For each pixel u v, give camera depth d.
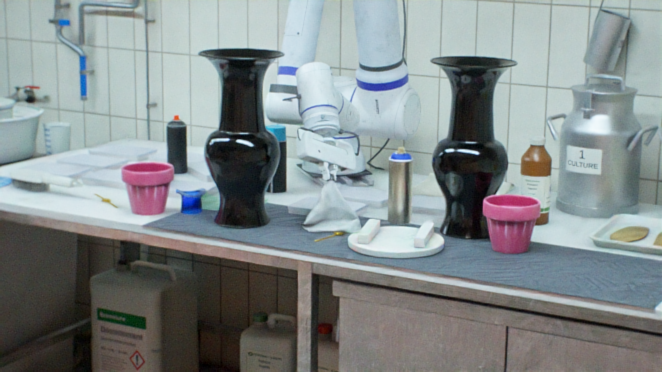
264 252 3.157
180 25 4.387
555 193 3.800
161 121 4.506
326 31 4.132
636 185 3.543
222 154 3.230
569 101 3.804
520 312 2.916
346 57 4.117
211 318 4.580
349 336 3.168
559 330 2.880
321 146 3.312
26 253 4.110
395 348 3.114
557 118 3.638
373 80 3.713
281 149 3.675
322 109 3.343
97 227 3.432
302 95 3.377
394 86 3.727
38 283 4.195
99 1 4.457
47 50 4.677
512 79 3.873
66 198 3.584
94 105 4.629
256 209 3.312
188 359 4.296
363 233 3.099
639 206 3.660
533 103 3.857
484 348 3.003
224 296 4.534
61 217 3.437
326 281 4.324
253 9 4.241
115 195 3.635
